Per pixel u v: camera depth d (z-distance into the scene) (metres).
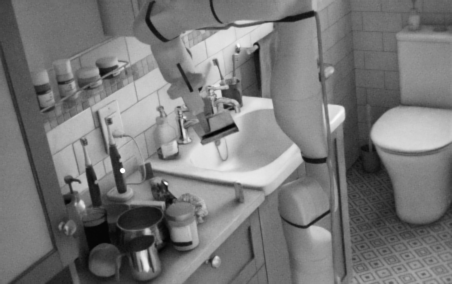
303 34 1.297
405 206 3.226
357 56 3.677
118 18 2.026
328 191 1.387
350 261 2.736
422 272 2.924
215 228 1.879
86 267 1.773
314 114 1.318
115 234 1.918
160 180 2.142
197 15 1.351
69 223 1.515
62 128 1.973
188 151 2.322
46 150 1.475
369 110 3.625
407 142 2.995
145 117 2.280
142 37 1.445
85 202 2.067
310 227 1.469
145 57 2.251
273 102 1.336
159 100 2.332
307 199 1.368
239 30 2.704
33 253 1.488
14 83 1.383
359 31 3.612
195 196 1.932
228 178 2.113
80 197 2.047
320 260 1.424
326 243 1.423
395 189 3.226
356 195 3.549
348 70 3.648
